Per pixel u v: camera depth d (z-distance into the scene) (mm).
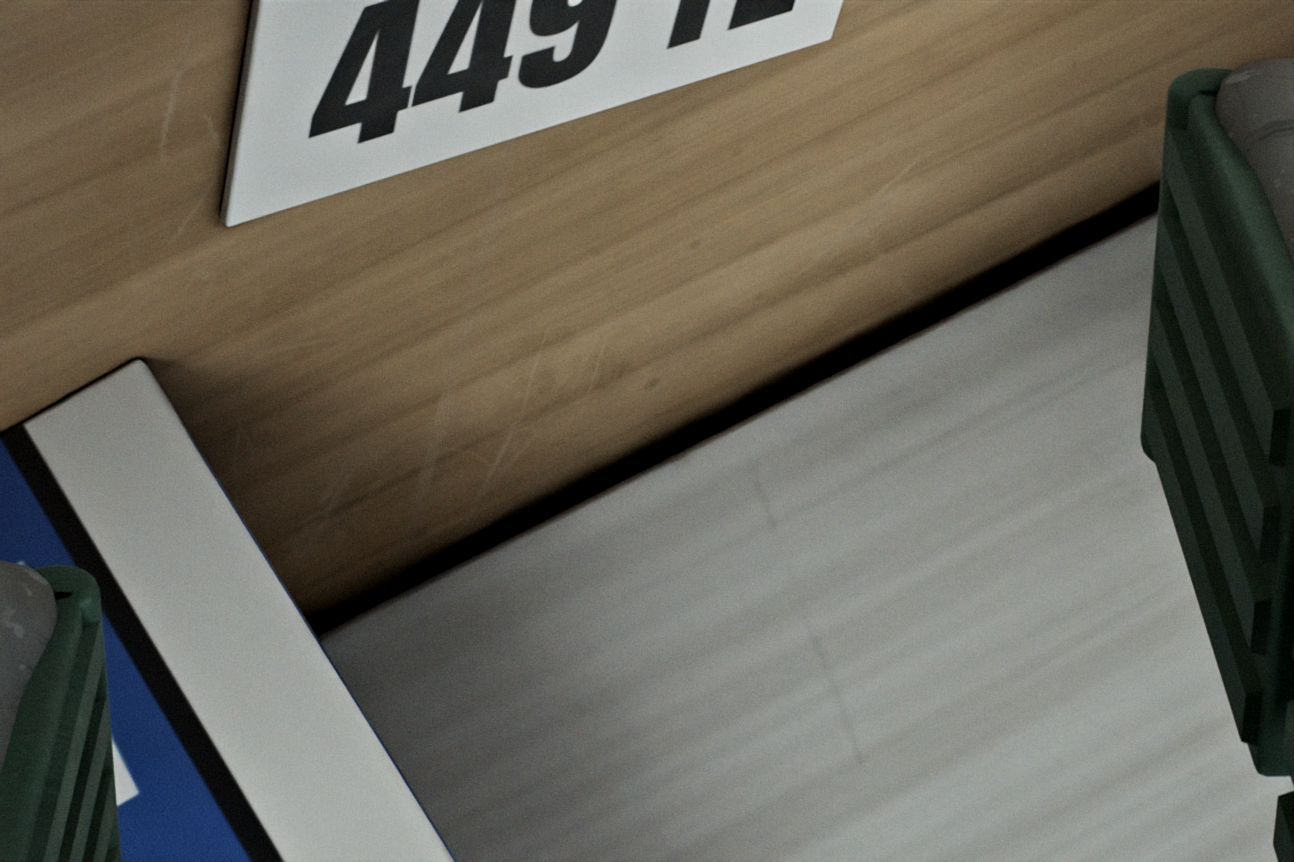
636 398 386
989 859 364
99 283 324
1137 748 370
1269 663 162
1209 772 369
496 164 342
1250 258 164
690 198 363
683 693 374
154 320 332
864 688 374
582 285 365
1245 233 166
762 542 383
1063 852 365
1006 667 375
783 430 390
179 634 320
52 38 296
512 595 381
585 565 382
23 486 329
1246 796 368
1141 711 373
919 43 364
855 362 419
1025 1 368
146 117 310
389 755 313
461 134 332
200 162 318
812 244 382
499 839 366
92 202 315
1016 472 387
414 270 347
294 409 354
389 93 322
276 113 316
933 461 388
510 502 389
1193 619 378
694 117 353
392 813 310
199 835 311
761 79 354
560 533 384
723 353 389
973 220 395
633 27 334
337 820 311
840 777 369
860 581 381
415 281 349
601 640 378
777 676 375
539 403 377
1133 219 428
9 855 172
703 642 377
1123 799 368
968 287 406
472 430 374
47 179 309
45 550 326
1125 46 385
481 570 382
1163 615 378
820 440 390
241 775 314
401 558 386
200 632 320
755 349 392
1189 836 365
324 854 309
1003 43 372
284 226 332
